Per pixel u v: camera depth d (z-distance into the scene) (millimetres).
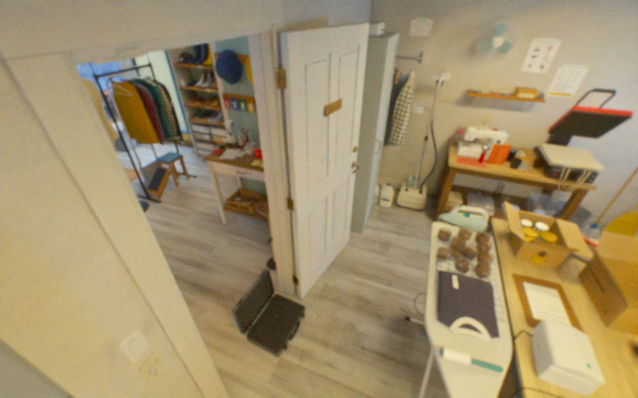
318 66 1521
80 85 634
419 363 1976
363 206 2851
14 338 620
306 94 1514
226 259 2769
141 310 934
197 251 2857
